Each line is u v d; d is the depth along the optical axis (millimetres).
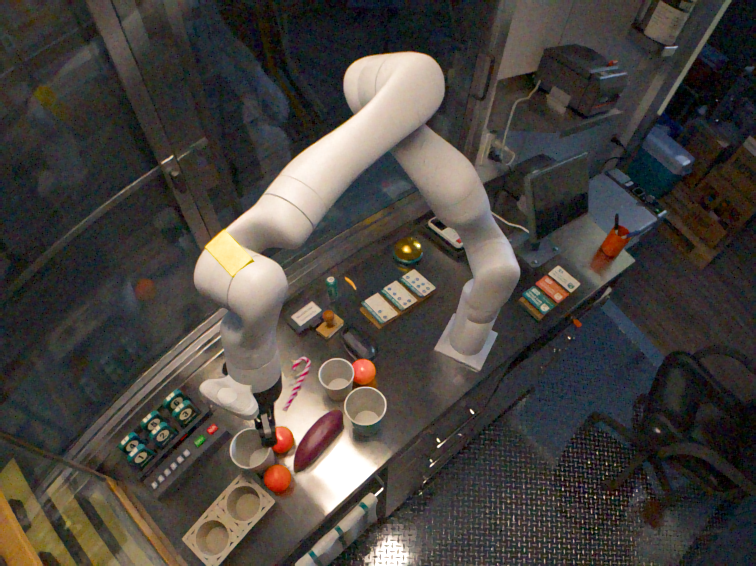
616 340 2108
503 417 1986
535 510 1964
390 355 993
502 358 1026
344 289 996
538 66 656
